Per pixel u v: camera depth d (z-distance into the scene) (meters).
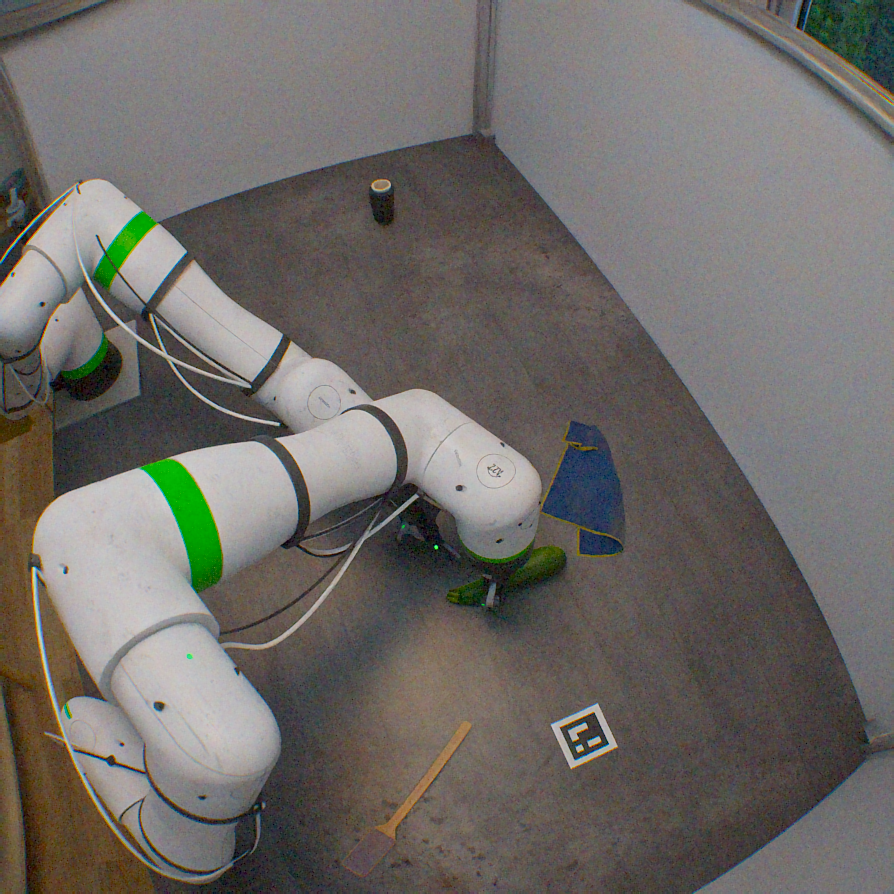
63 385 1.151
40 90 0.958
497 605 0.857
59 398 1.165
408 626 0.950
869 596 0.802
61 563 0.387
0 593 1.621
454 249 1.414
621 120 1.083
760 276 0.892
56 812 1.217
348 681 0.898
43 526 0.406
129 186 1.362
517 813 0.785
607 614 0.961
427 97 1.544
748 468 1.083
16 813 1.039
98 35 0.937
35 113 0.999
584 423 1.159
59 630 1.588
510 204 1.513
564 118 1.276
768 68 0.665
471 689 0.896
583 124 1.215
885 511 0.742
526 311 1.311
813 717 0.833
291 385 0.754
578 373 1.223
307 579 0.988
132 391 1.175
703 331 1.095
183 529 0.466
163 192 1.434
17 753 1.300
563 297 1.336
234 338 0.831
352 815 0.777
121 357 1.219
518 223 1.471
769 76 0.673
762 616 0.948
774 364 0.930
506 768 0.826
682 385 1.212
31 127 1.023
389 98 1.503
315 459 0.603
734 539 1.030
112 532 0.416
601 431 1.150
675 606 0.966
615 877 0.708
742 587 0.980
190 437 1.131
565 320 1.299
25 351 0.684
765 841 0.707
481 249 1.416
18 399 0.854
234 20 1.116
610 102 1.089
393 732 0.856
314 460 0.601
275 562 1.002
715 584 0.985
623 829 0.760
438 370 1.222
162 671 0.360
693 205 0.989
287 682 0.892
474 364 1.231
